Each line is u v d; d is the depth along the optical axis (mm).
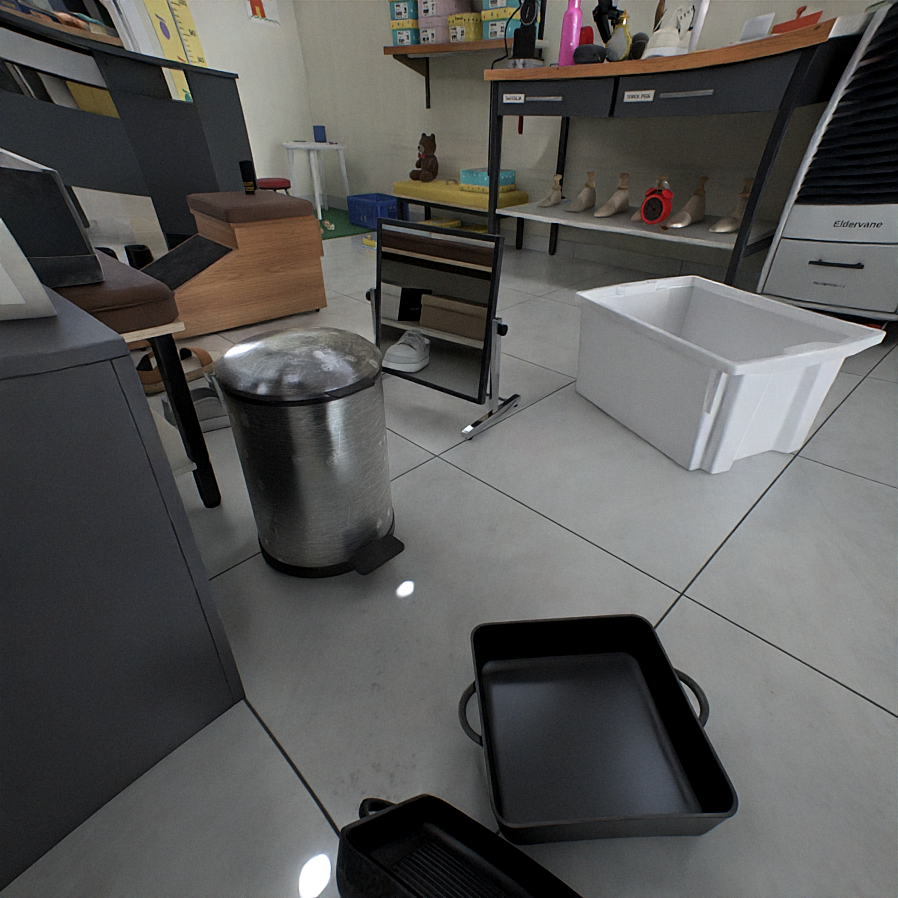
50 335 470
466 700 672
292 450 791
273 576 935
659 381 1228
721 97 1764
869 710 762
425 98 3256
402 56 3030
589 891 584
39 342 456
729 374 1032
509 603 889
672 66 1797
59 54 2549
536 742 693
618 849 611
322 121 3976
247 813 636
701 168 2378
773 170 2216
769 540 1032
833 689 781
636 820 569
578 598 900
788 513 1101
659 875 598
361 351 829
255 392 743
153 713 648
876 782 695
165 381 943
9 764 564
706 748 633
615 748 690
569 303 2269
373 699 746
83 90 5277
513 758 676
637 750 689
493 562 967
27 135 2701
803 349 1085
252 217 1820
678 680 694
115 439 499
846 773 696
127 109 2556
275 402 747
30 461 462
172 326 890
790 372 1149
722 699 757
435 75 3149
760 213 2292
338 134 3909
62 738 585
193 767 678
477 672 707
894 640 857
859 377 1652
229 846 615
